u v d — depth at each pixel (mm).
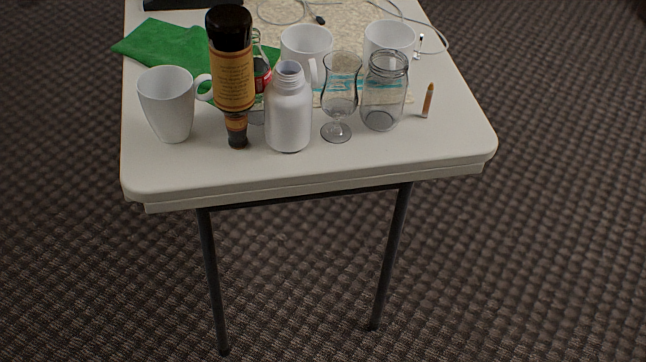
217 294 1257
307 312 1563
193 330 1506
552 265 1720
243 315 1545
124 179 861
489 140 970
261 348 1485
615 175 1995
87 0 2523
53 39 2317
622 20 2694
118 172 1860
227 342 1429
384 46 1076
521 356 1516
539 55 2458
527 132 2118
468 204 1862
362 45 1127
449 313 1589
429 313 1585
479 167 976
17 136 1940
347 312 1571
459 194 1889
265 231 1738
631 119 2207
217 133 940
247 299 1578
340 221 1782
